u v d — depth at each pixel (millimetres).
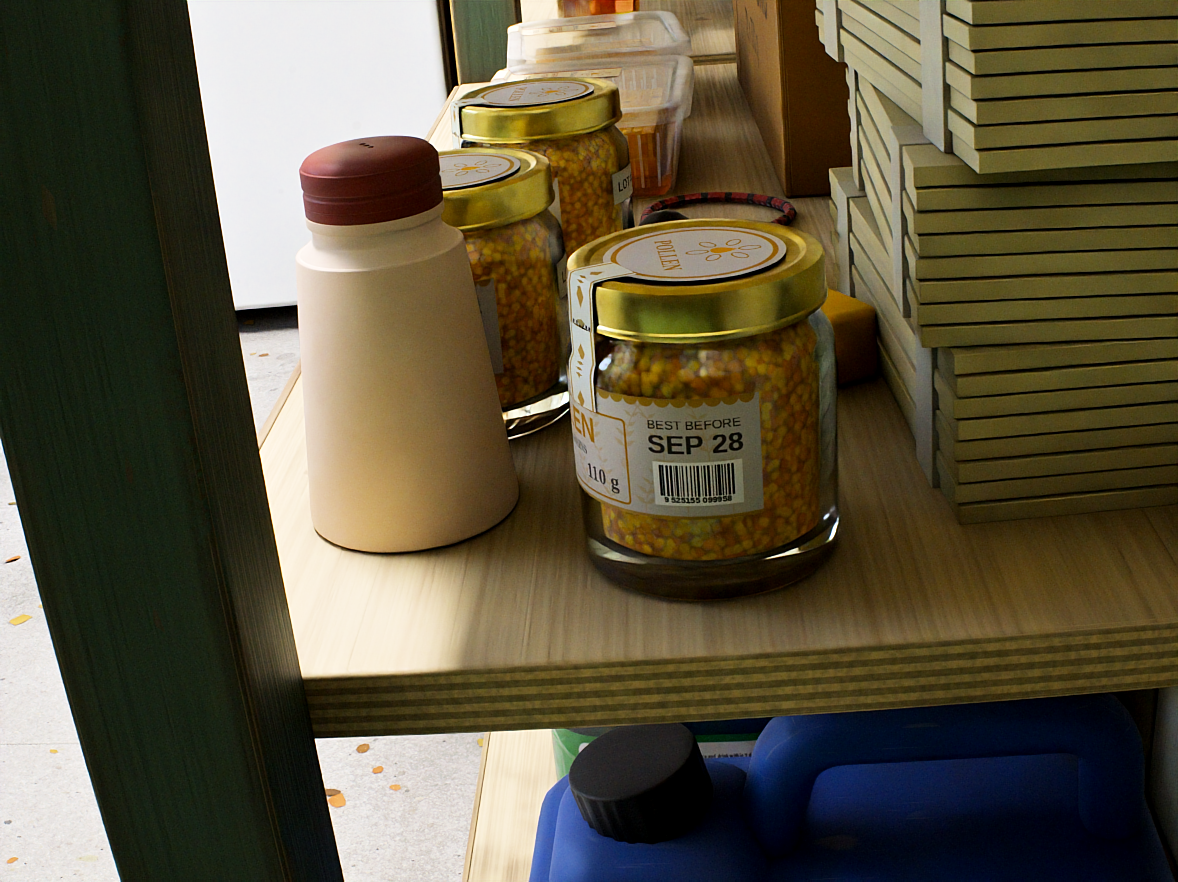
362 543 450
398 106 2085
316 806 395
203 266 330
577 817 587
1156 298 412
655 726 593
